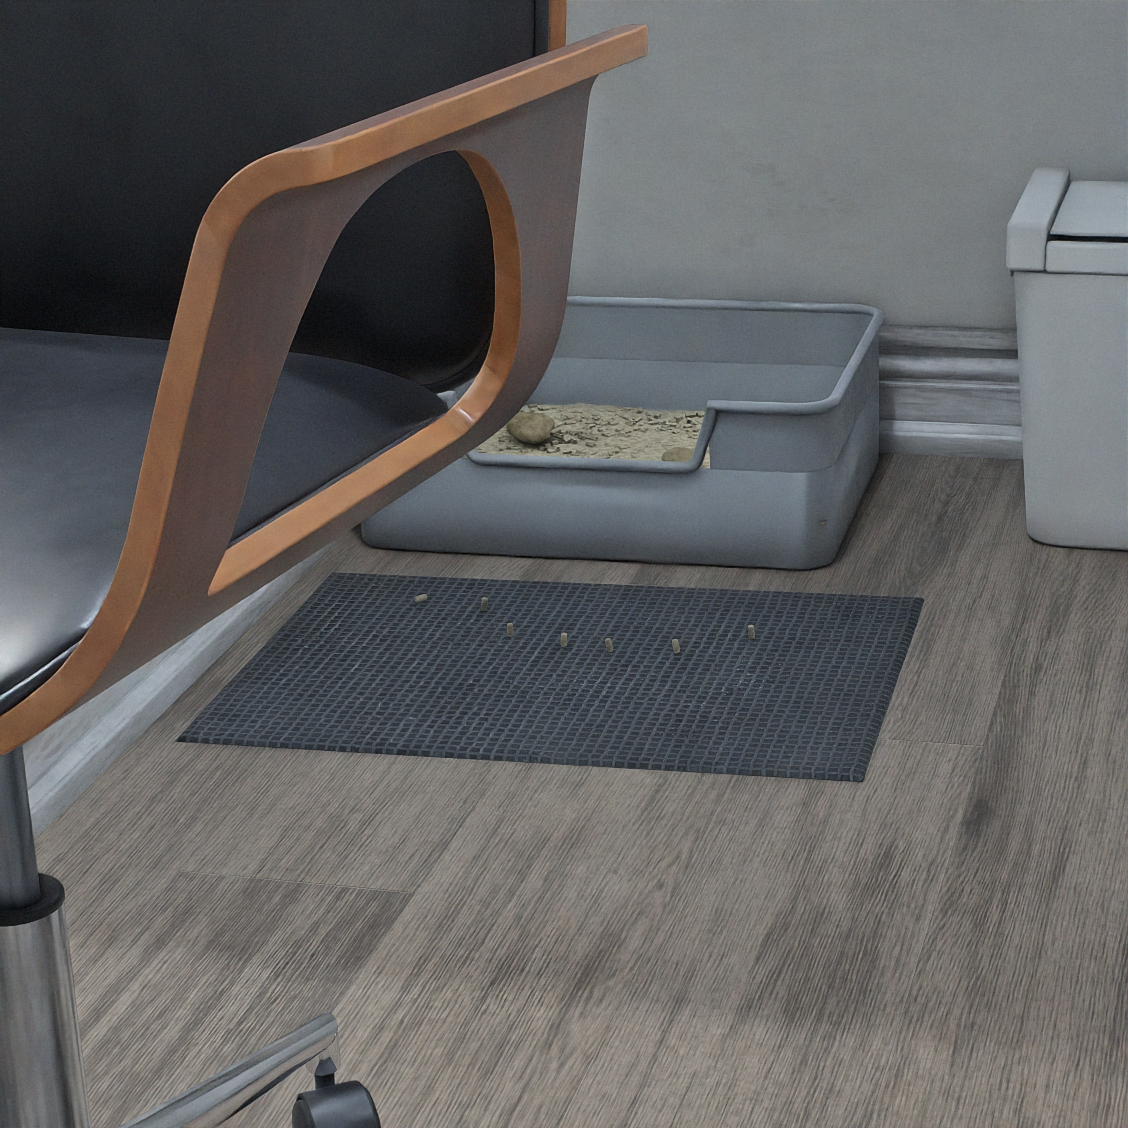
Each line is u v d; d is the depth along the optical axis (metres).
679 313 2.977
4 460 1.105
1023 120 2.849
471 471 2.694
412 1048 1.807
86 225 1.363
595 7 2.931
